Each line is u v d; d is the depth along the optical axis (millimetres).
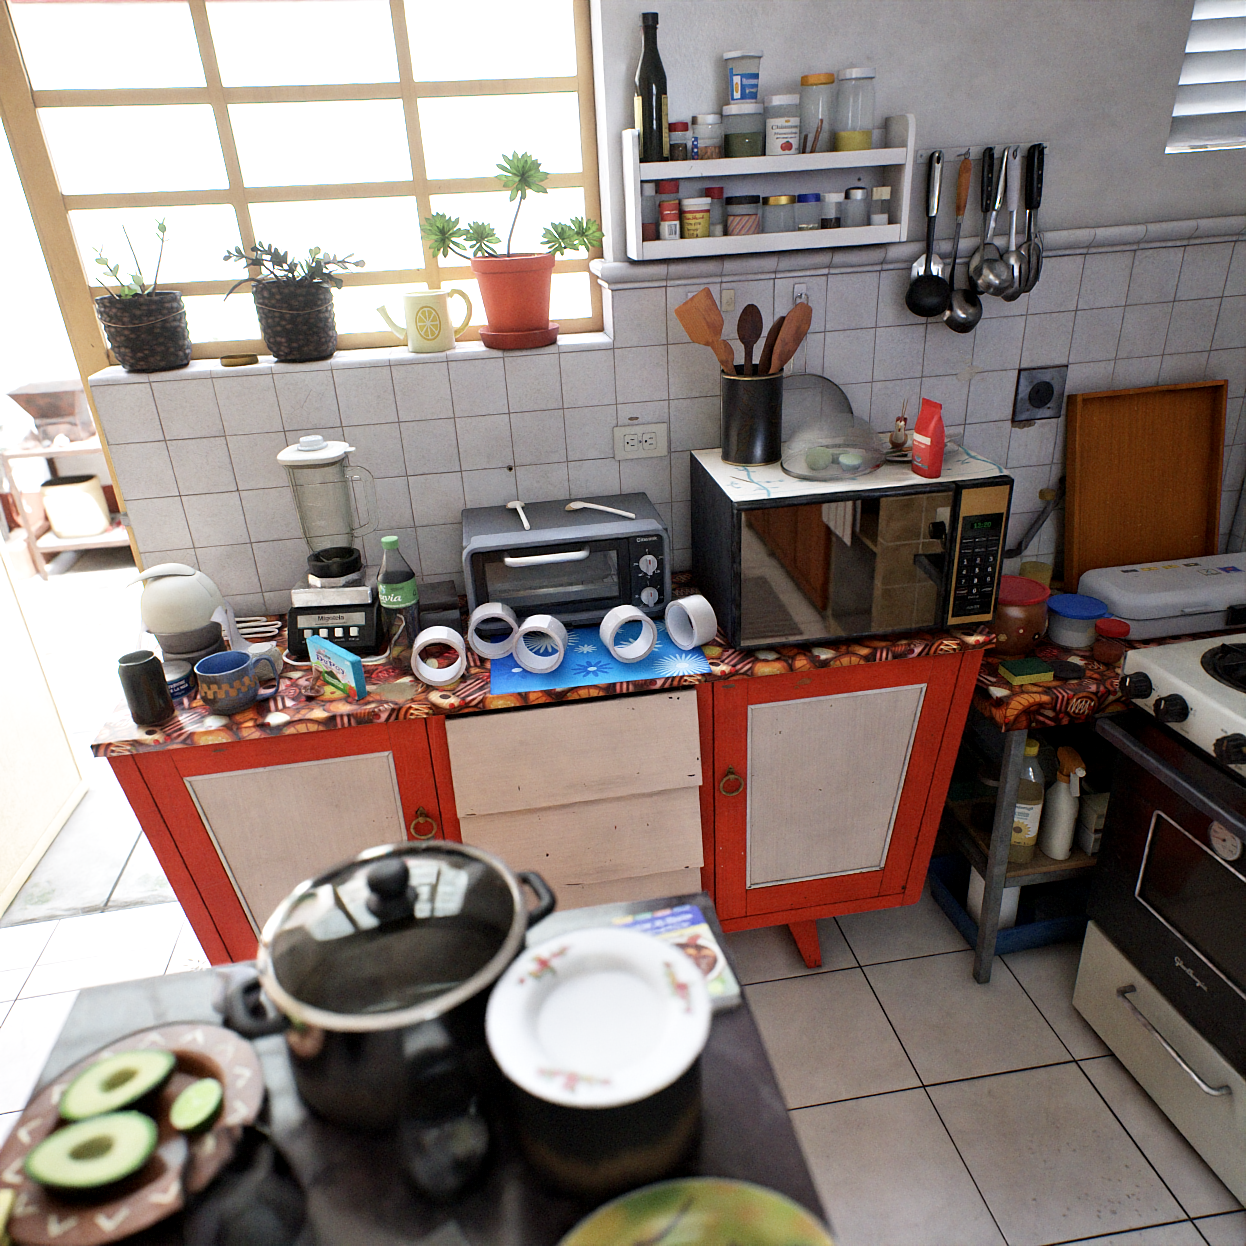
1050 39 1804
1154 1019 1747
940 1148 1752
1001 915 2136
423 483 1953
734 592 1659
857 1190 1688
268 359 1878
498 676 1694
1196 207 1982
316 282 1778
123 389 1790
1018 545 2217
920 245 1894
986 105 1833
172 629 1698
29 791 2632
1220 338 2104
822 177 1832
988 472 1665
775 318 1928
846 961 2165
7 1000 2198
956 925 2230
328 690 1679
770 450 1778
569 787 1706
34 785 2660
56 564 4852
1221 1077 1607
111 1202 801
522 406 1920
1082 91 1851
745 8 1701
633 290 1861
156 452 1846
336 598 1785
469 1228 782
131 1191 823
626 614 1682
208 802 1654
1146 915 1715
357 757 1660
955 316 1894
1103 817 1966
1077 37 1810
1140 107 1881
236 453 1870
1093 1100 1828
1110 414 2115
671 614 1767
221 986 982
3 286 4523
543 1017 831
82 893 2521
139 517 1892
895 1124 1798
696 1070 809
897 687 1782
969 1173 1709
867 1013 2032
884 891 1992
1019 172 1854
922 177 1868
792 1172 811
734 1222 759
